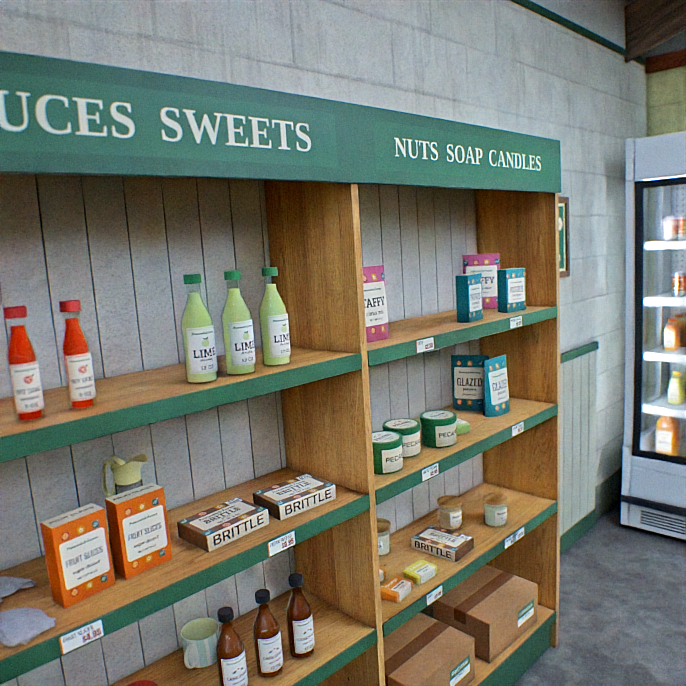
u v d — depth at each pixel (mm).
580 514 3017
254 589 1595
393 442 1529
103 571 1062
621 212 3157
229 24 1435
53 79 860
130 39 1268
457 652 1792
